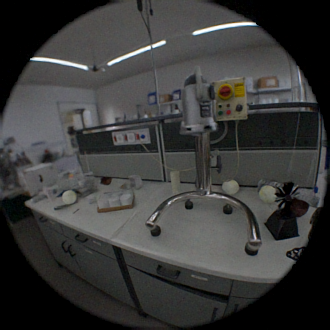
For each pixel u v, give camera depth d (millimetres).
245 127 976
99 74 3864
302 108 2742
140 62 3509
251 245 492
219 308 550
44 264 1513
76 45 2228
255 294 494
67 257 1220
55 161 3474
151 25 2065
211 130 535
